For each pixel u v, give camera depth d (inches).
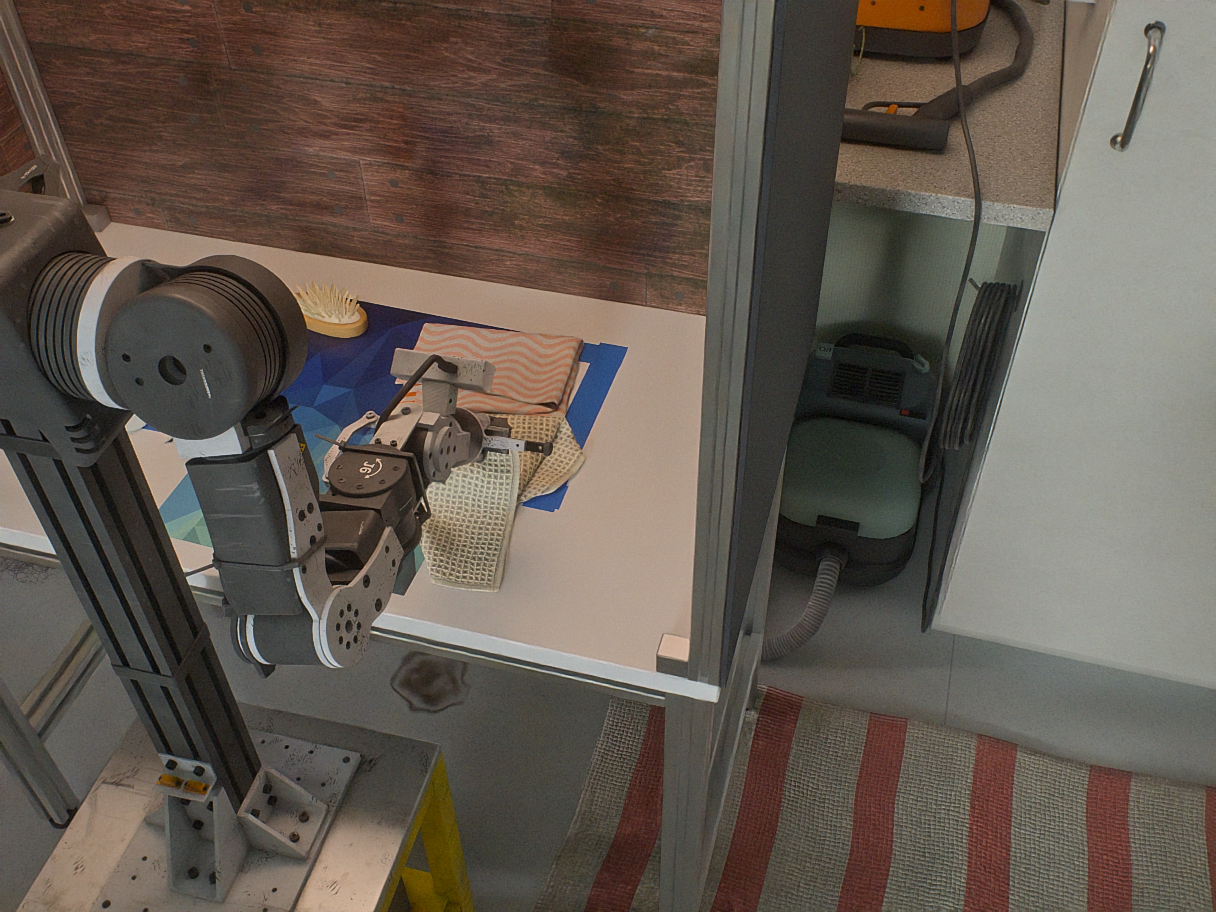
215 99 57.74
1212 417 60.69
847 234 87.00
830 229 87.12
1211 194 52.91
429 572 46.84
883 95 62.64
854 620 82.42
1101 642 73.98
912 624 82.10
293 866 49.96
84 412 32.21
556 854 70.12
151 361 30.05
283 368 31.81
